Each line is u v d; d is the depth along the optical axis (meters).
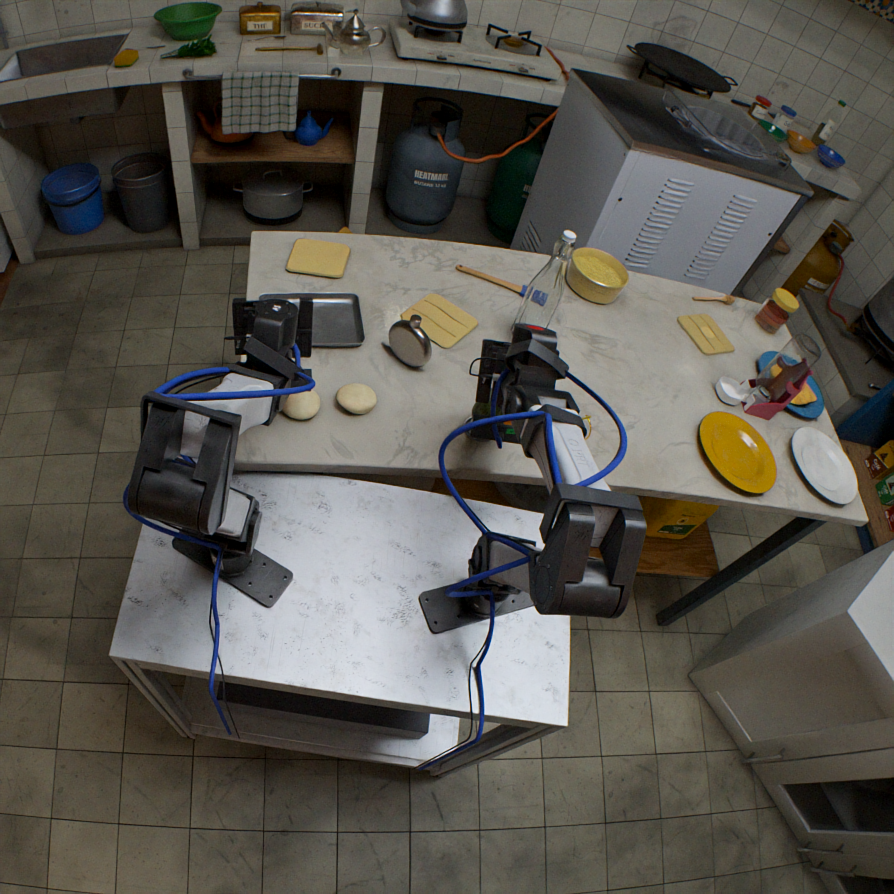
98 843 1.618
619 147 1.155
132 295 2.259
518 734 1.023
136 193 2.097
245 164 2.336
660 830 1.609
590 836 1.612
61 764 1.685
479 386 0.871
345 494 1.033
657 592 1.846
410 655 0.945
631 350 1.112
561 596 0.587
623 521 0.553
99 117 2.057
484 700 0.923
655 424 1.050
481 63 1.497
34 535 1.909
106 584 1.854
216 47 1.566
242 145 1.940
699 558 1.532
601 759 1.686
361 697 0.932
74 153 2.222
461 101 1.958
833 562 1.894
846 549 1.914
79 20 1.614
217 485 0.596
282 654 0.946
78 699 1.744
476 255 1.192
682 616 1.821
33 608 1.830
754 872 1.554
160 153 2.263
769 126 1.505
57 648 1.791
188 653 0.947
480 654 0.946
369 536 1.008
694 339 1.127
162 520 0.632
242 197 2.400
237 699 1.487
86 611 1.827
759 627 1.515
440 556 0.997
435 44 1.482
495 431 0.831
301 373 0.757
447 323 1.106
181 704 1.409
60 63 1.731
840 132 1.596
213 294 2.244
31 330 2.206
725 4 1.275
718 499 1.007
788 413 1.079
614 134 1.157
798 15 1.191
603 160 1.238
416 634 0.956
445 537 1.008
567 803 1.643
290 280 1.154
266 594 0.966
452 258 1.186
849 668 1.092
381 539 1.006
